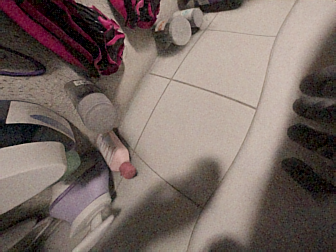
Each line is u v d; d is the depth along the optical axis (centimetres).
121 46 18.5
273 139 15.7
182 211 16.1
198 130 20.7
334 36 17.6
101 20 13.7
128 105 30.2
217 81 22.6
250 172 15.4
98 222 16.1
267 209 13.1
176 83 26.4
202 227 15.0
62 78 16.4
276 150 14.9
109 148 19.9
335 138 5.0
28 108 13.8
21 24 12.7
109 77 22.4
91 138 22.8
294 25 20.8
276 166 14.2
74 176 19.5
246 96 19.3
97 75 17.6
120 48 18.5
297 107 5.5
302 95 15.9
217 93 21.8
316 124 14.1
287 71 18.1
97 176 19.1
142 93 29.8
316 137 5.2
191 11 24.7
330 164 5.1
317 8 20.4
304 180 5.4
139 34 23.9
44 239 25.3
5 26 13.6
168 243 15.5
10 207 9.5
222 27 28.0
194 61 26.7
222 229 14.1
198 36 29.9
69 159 15.3
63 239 23.7
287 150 14.3
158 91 27.7
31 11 11.4
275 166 14.2
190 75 25.6
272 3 24.2
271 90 18.4
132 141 25.8
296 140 5.9
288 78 17.6
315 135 5.3
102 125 11.5
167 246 15.5
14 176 8.7
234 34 25.3
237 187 15.3
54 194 19.0
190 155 19.7
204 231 14.8
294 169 5.7
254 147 16.7
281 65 18.9
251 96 19.0
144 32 24.8
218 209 15.0
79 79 17.2
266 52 20.3
